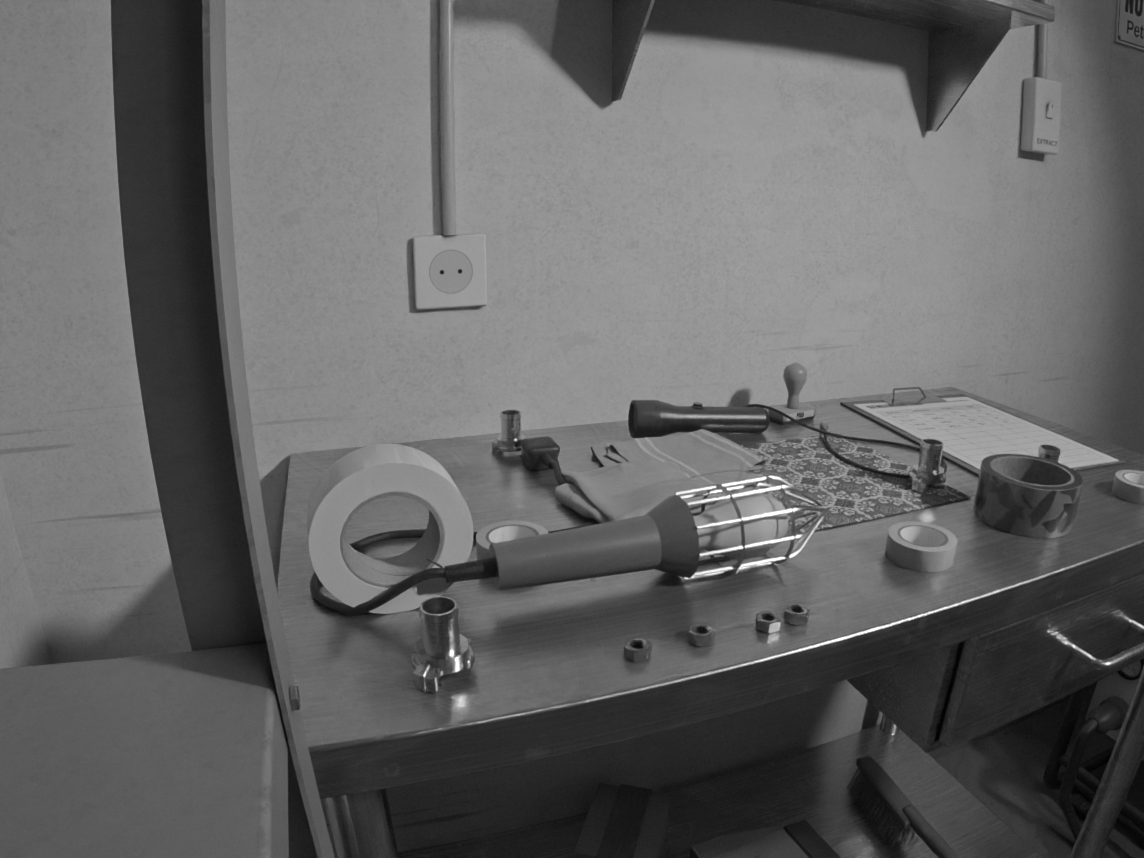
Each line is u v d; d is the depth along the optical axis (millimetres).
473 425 913
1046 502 609
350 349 839
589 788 1139
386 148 792
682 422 885
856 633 492
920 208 1046
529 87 823
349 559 504
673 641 489
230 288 213
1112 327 1276
